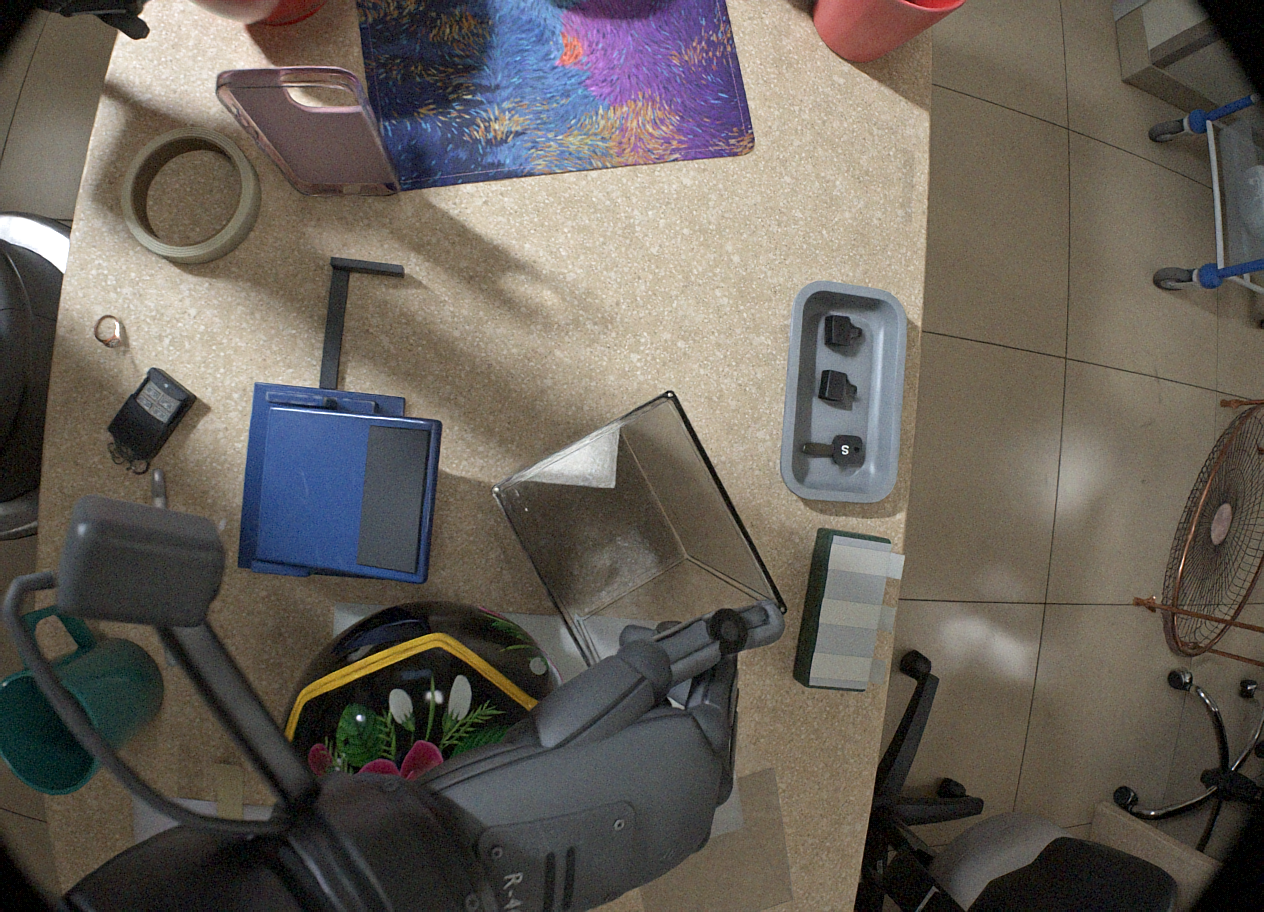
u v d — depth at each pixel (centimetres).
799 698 50.4
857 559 48.5
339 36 43.8
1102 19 151.1
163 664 41.9
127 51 40.9
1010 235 143.8
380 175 42.9
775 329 49.9
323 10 43.6
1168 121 145.1
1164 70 142.8
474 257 45.8
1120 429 150.2
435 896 11.2
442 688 31.6
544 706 16.5
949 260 140.6
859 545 48.6
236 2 35.3
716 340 49.1
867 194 51.4
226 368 42.7
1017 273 144.1
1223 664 159.4
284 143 37.2
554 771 14.9
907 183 52.1
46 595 40.3
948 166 140.7
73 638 38.5
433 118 45.1
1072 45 148.6
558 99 46.7
